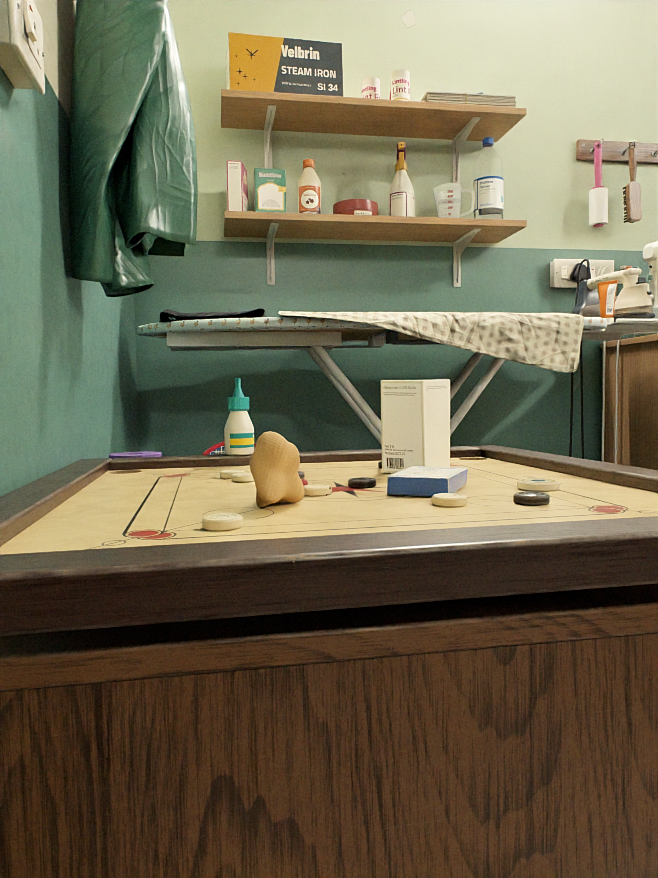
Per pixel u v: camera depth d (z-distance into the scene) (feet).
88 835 1.188
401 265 6.206
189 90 5.791
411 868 1.302
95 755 1.183
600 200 6.278
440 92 5.597
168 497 2.106
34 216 2.616
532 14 6.308
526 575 1.190
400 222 5.548
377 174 6.122
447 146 6.226
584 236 6.517
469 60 6.222
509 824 1.334
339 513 1.756
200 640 1.198
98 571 1.050
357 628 1.248
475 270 6.337
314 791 1.259
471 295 6.342
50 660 1.149
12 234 2.321
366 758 1.274
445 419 2.659
